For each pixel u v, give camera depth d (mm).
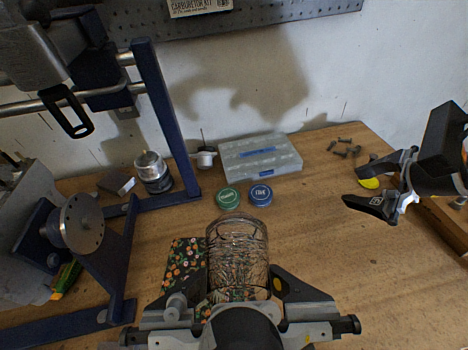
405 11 597
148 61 358
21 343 406
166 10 479
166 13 482
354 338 376
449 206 476
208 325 141
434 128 273
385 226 515
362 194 586
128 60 356
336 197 587
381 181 611
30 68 208
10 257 298
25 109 376
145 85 385
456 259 450
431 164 244
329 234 514
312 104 747
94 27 318
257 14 517
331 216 547
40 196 367
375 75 717
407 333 374
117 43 503
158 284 470
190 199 614
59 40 243
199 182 673
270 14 522
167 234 554
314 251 489
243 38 564
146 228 573
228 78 629
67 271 482
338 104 768
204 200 621
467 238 431
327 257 477
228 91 656
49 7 439
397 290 421
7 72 209
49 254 344
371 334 378
